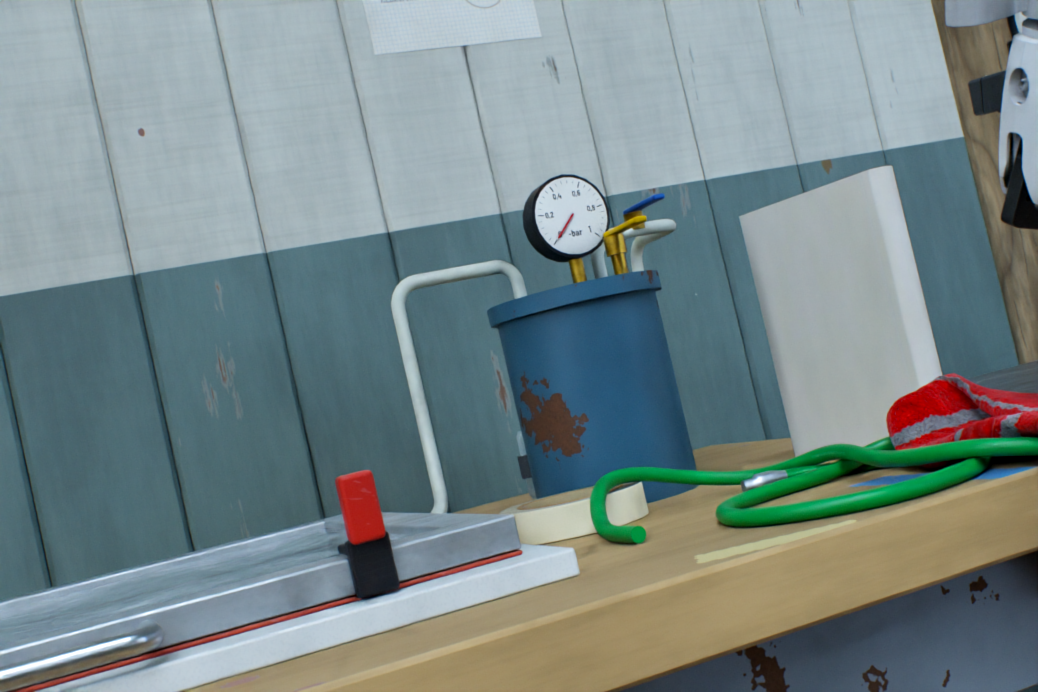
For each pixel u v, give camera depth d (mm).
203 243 1298
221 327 1294
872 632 705
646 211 1492
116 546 1232
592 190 1041
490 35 1444
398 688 554
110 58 1286
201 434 1274
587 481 989
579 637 588
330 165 1357
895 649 709
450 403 1375
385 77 1392
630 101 1502
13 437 1210
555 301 985
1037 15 688
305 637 630
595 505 831
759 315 1532
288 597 659
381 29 1397
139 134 1288
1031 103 694
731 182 1540
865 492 684
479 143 1424
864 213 947
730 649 616
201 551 1024
